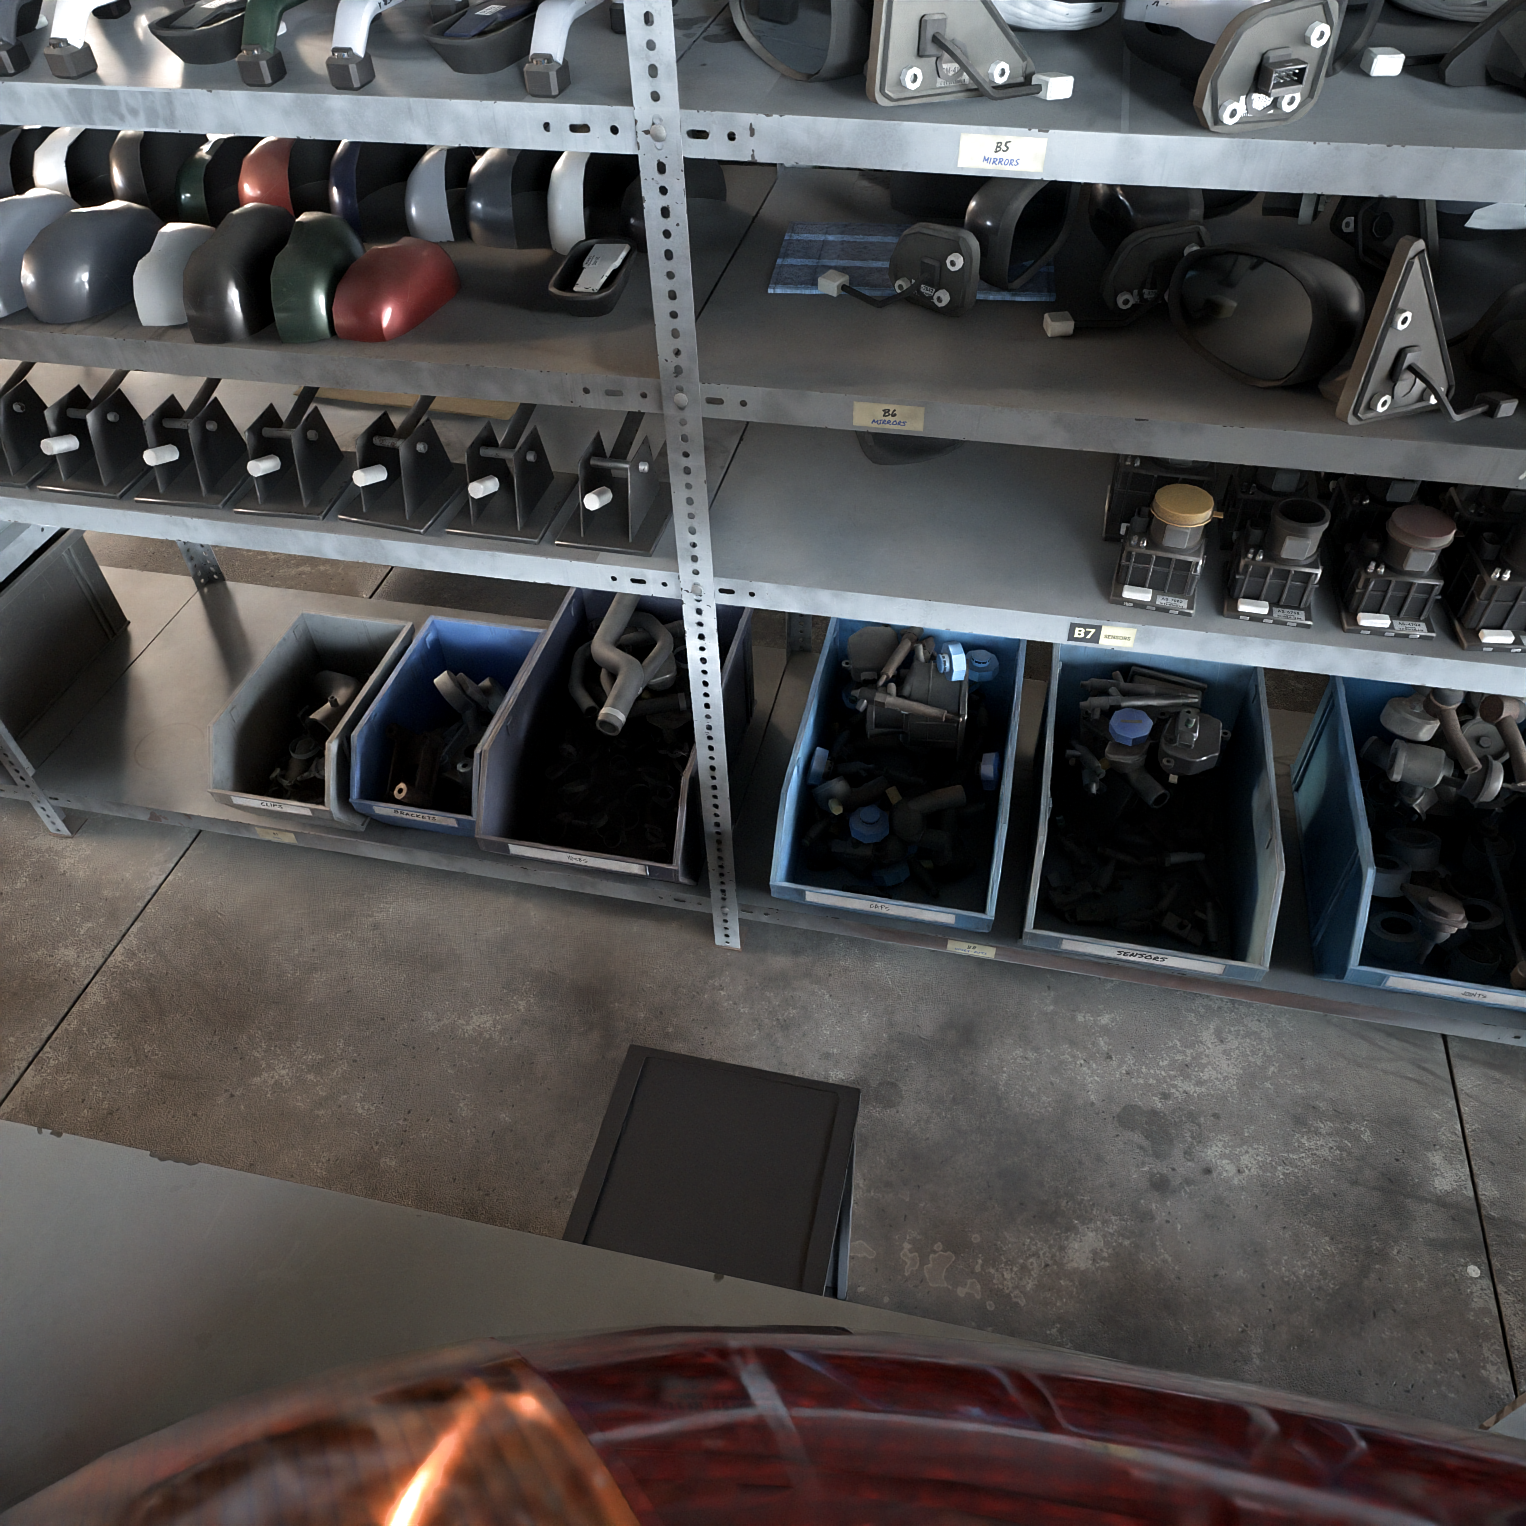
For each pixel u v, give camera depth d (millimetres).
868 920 1754
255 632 2281
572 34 1167
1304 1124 1634
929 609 1313
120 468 1532
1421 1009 1619
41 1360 312
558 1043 1761
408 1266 326
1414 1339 1436
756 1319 312
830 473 1493
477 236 1437
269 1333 315
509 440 1416
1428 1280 1484
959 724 1712
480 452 1411
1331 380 1074
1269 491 1320
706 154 1019
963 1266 1514
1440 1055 1702
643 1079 1125
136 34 1217
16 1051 1781
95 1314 320
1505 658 1209
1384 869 1647
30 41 1211
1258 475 1331
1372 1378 1407
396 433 1442
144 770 2024
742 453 1533
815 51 1007
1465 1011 1615
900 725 1753
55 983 1865
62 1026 1809
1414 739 1636
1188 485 1253
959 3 939
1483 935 1619
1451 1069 1689
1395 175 916
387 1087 1719
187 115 1098
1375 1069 1690
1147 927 1665
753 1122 1090
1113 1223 1546
